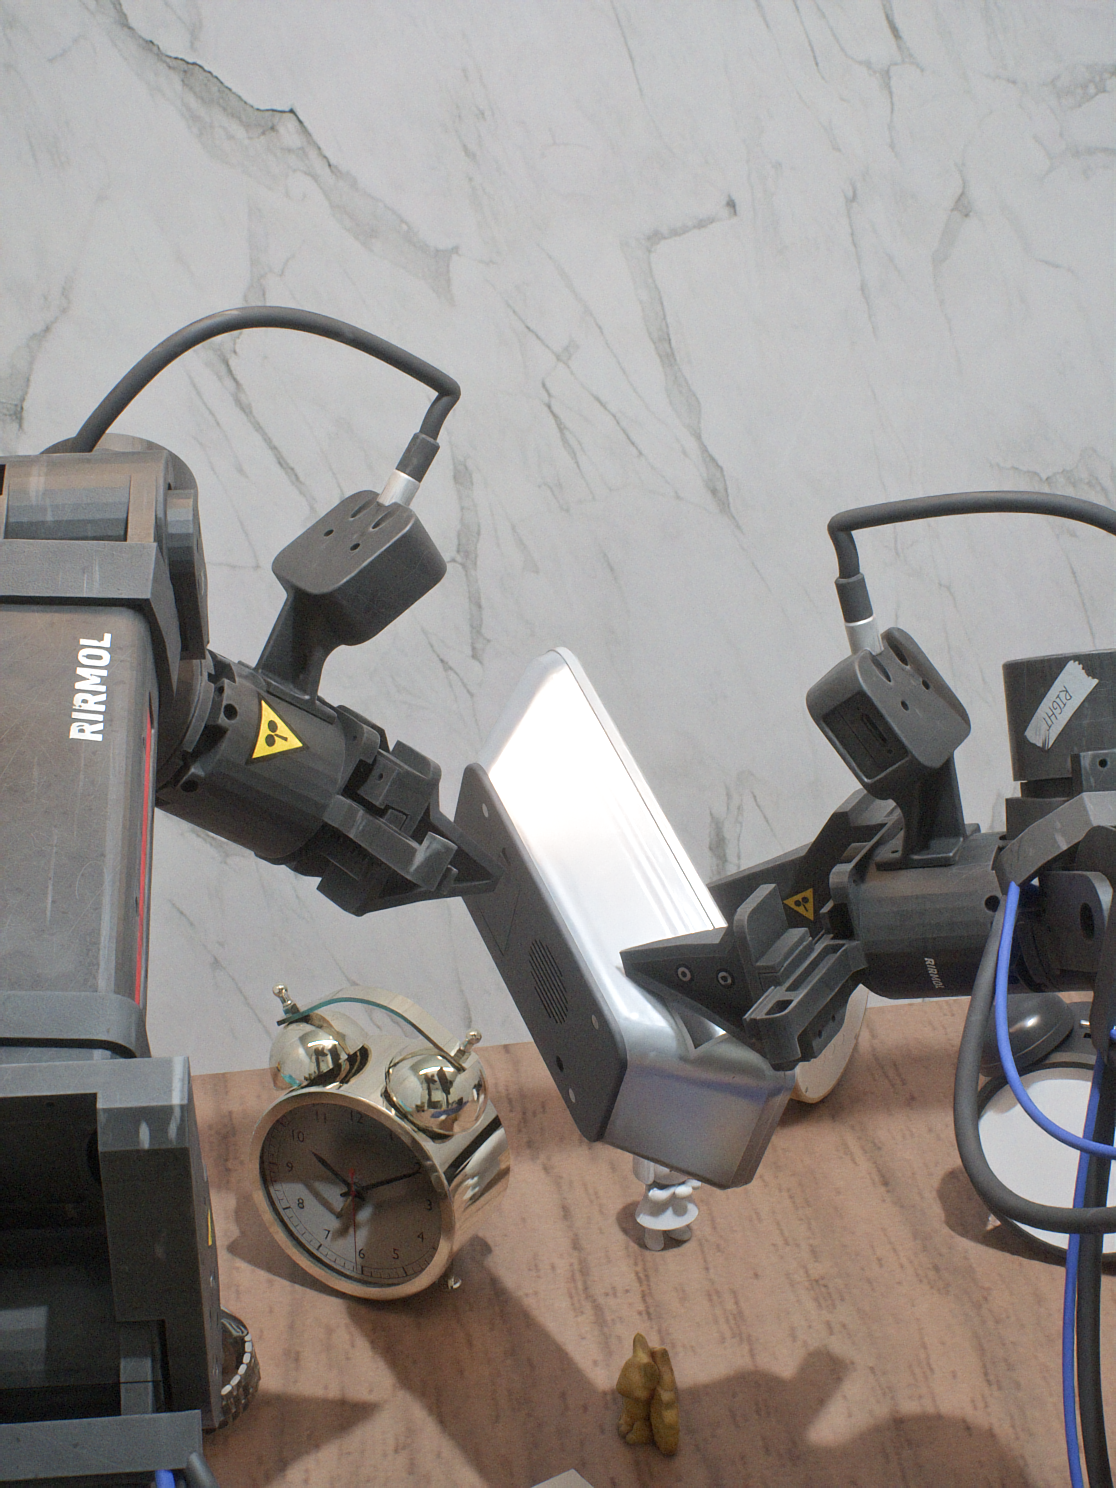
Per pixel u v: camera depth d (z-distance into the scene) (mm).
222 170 1281
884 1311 1271
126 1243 677
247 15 1254
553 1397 1215
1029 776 907
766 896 937
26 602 796
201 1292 686
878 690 914
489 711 1418
